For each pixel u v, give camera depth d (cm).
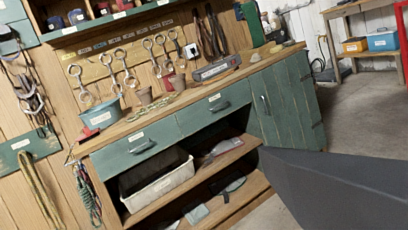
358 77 308.8
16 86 138.8
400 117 198.0
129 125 121.1
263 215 153.5
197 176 144.3
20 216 145.4
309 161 5.4
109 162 118.1
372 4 242.8
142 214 128.2
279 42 407.6
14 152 141.1
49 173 150.5
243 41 204.6
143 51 169.2
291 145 165.8
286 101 162.3
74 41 151.2
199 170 150.0
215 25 190.3
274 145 159.6
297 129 167.4
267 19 453.1
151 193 133.9
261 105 154.0
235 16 200.5
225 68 164.5
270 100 156.8
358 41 283.0
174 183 140.0
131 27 165.2
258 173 175.4
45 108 142.5
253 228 146.8
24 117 144.1
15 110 142.2
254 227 147.3
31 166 139.3
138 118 124.8
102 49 158.3
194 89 143.8
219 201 162.0
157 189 135.1
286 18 409.4
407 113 199.8
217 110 141.3
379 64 298.3
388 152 165.8
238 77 145.9
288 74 162.2
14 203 143.9
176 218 161.3
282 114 161.4
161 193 136.8
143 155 124.8
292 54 163.1
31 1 133.2
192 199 174.6
